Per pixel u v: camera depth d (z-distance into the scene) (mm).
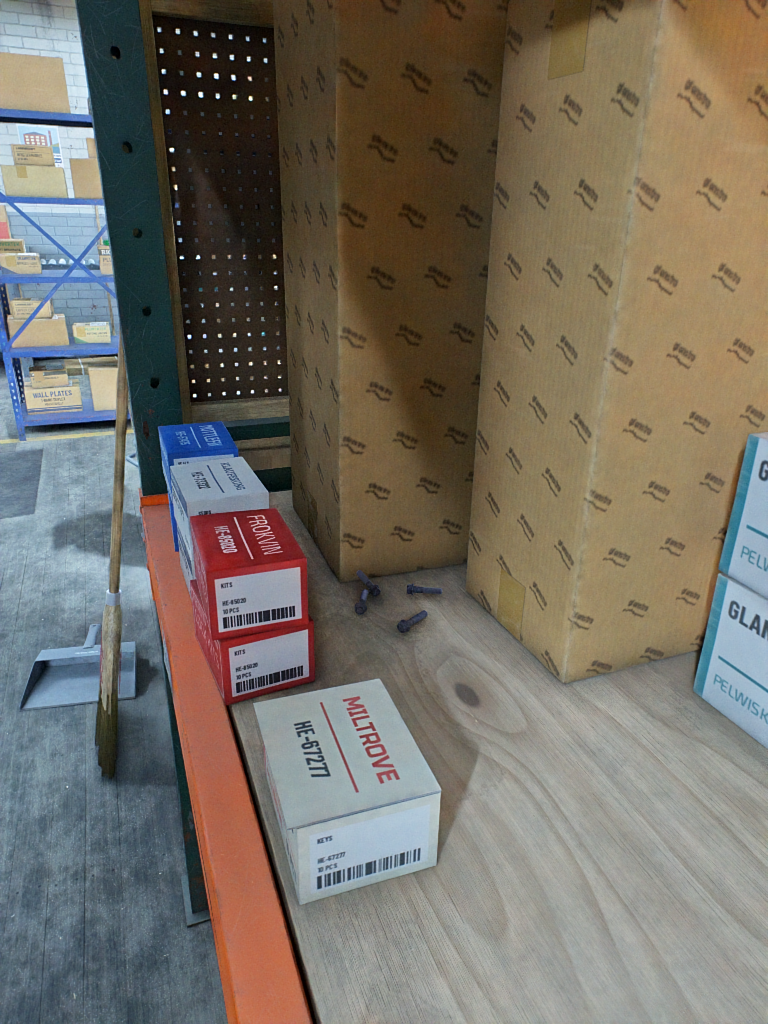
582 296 606
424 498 890
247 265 1215
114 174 944
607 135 555
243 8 1061
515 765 612
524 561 746
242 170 1160
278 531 706
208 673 724
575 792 586
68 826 1678
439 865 519
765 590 617
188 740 636
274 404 1296
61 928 1449
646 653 741
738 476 695
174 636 785
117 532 1711
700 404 642
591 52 560
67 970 1373
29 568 2831
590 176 578
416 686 709
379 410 825
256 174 1169
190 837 1396
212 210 1166
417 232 763
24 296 6214
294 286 930
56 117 3787
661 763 618
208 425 1034
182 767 1329
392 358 807
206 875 575
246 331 1255
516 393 717
